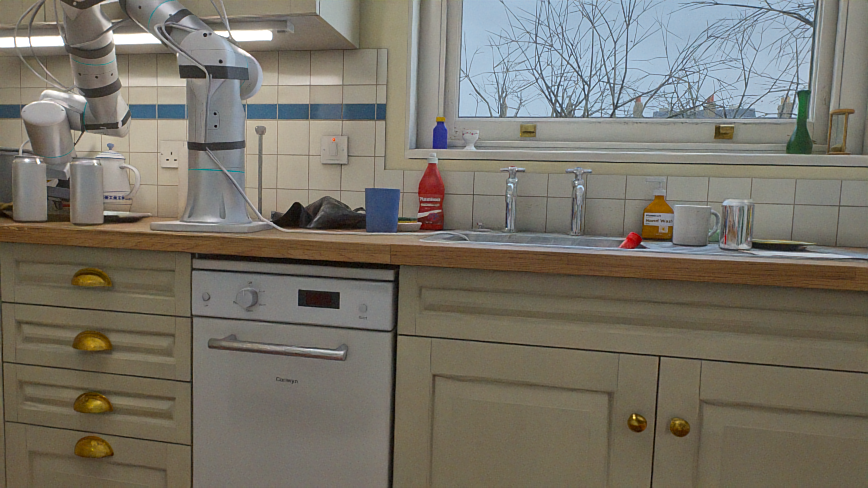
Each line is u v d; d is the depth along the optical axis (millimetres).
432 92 1724
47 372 1258
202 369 1167
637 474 1015
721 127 1563
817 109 1539
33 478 1297
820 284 898
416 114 1726
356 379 1100
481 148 1707
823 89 1533
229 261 1140
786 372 954
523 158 1586
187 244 1120
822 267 895
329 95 1678
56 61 1858
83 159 1246
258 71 1340
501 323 1046
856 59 1492
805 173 1446
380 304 1075
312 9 1344
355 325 1088
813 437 954
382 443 1099
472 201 1615
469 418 1072
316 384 1118
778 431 964
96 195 1264
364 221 1515
